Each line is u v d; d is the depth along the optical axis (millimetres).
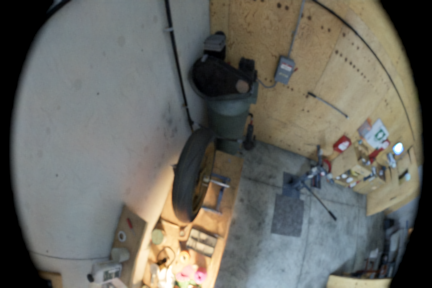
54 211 136
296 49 948
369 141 998
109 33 244
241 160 1299
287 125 1852
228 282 1390
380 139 794
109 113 390
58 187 171
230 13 899
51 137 138
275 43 1005
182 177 556
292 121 1746
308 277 1250
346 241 1365
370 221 1337
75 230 227
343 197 1820
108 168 436
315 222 1697
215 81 958
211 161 1031
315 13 544
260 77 1410
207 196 1142
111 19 216
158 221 1010
